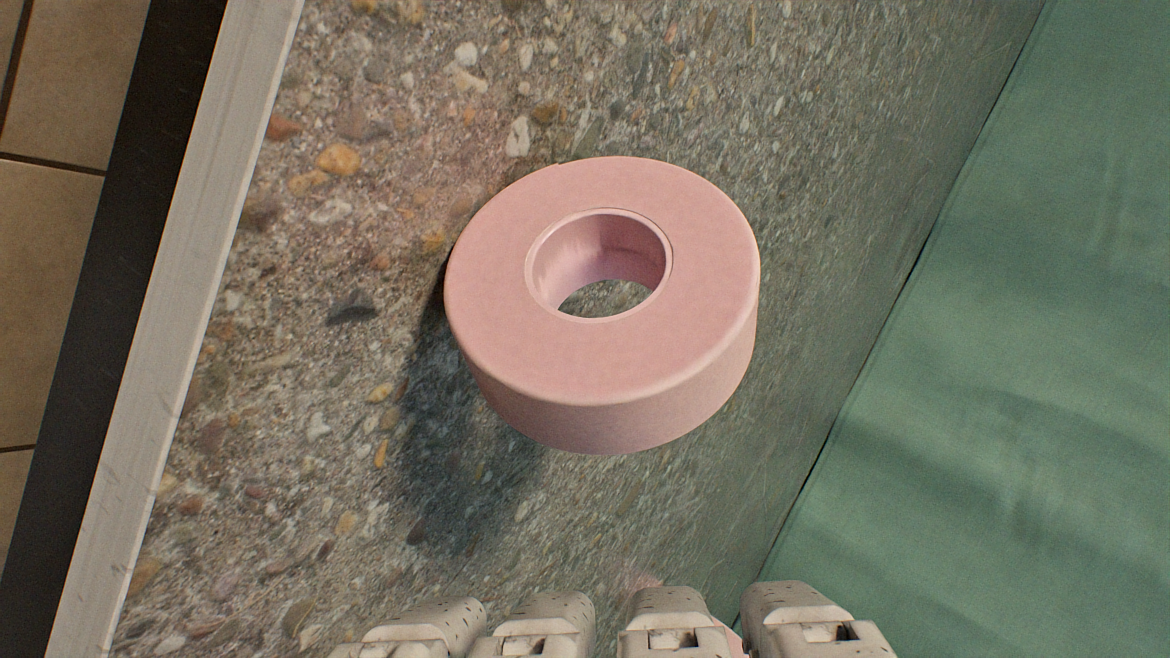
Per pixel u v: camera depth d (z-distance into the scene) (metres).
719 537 0.634
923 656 0.901
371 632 0.113
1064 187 0.829
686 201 0.170
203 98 0.132
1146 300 0.793
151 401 0.139
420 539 0.224
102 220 0.164
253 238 0.131
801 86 0.321
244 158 0.126
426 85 0.148
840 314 0.640
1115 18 0.804
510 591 0.301
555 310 0.157
